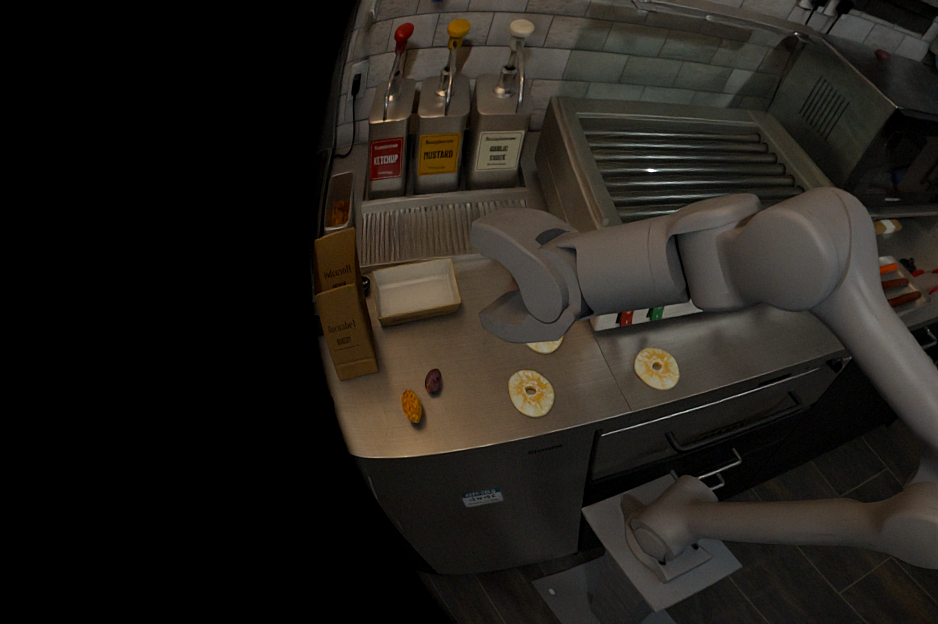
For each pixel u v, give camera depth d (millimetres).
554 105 817
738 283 347
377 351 374
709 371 850
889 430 2326
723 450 1131
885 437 2279
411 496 357
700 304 363
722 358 889
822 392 1284
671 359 808
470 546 577
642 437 808
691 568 551
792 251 316
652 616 1064
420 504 386
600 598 776
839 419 1615
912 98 1300
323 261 219
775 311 1062
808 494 1820
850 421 1738
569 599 914
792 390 1125
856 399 1559
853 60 1275
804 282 320
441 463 416
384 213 504
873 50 1471
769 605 1351
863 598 1559
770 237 319
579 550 1093
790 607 1385
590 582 1020
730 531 460
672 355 824
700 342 884
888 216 1429
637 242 349
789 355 993
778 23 1076
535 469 621
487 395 526
